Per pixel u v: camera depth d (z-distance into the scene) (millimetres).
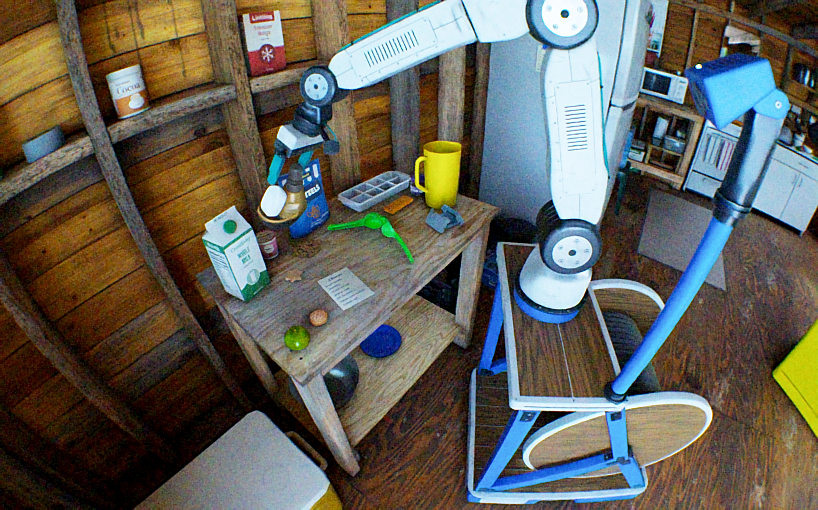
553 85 484
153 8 646
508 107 1796
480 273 1381
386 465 1229
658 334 454
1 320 564
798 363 1121
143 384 1041
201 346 1055
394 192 1294
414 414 1410
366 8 1199
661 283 1998
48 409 727
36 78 481
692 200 2964
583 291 699
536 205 2007
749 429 1110
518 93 1715
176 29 728
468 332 1595
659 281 2015
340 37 1020
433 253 1007
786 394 1185
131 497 968
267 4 899
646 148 3811
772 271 2021
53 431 746
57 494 611
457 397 1470
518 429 666
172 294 908
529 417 623
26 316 549
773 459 939
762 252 2232
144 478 1048
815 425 931
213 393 1341
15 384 616
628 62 1273
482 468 1075
